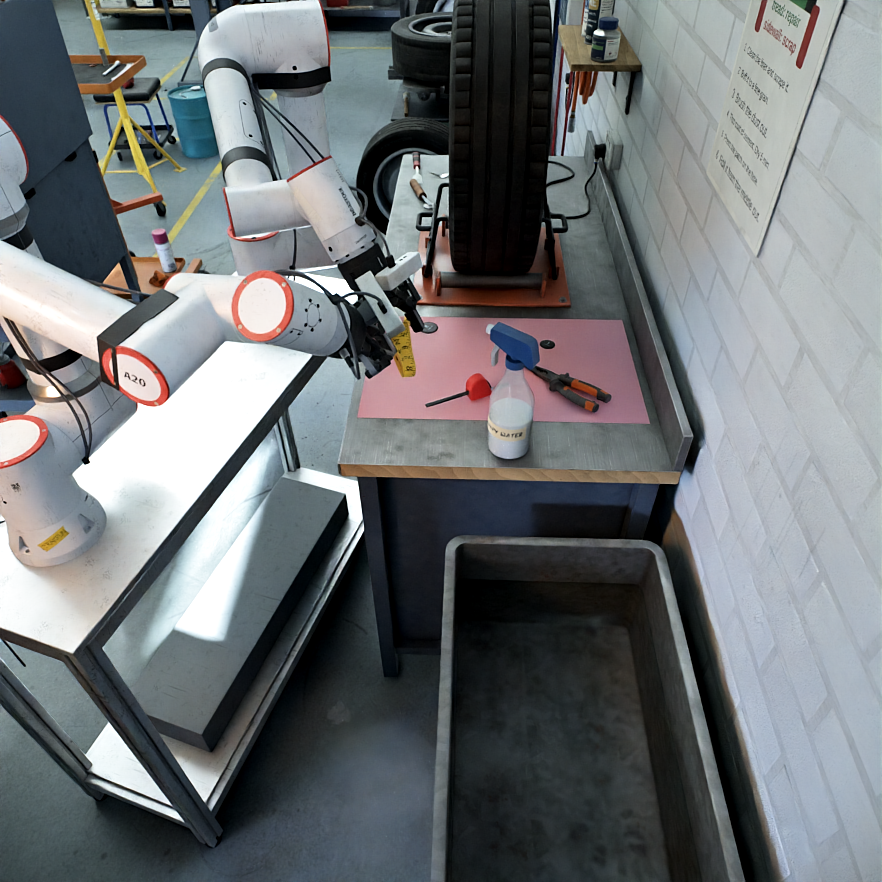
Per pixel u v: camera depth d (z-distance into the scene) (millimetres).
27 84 2087
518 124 1353
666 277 1547
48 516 1075
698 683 1284
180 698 1633
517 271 1681
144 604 2116
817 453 867
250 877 1581
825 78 868
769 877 976
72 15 7790
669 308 1519
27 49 2079
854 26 804
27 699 1376
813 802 858
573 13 2487
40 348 1024
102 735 1681
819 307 870
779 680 956
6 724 1844
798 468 915
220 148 1159
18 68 2042
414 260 1079
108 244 2641
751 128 1082
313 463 2558
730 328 1163
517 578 1404
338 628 2051
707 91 1303
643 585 1382
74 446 1084
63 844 1632
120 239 2733
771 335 1006
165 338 739
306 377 1534
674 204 1499
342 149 4813
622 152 2030
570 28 2089
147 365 719
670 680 1194
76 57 2804
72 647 1010
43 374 1040
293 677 1938
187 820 1504
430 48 3340
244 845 1629
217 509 2396
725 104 1196
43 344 1022
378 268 1079
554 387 1465
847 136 814
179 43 6888
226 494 2447
